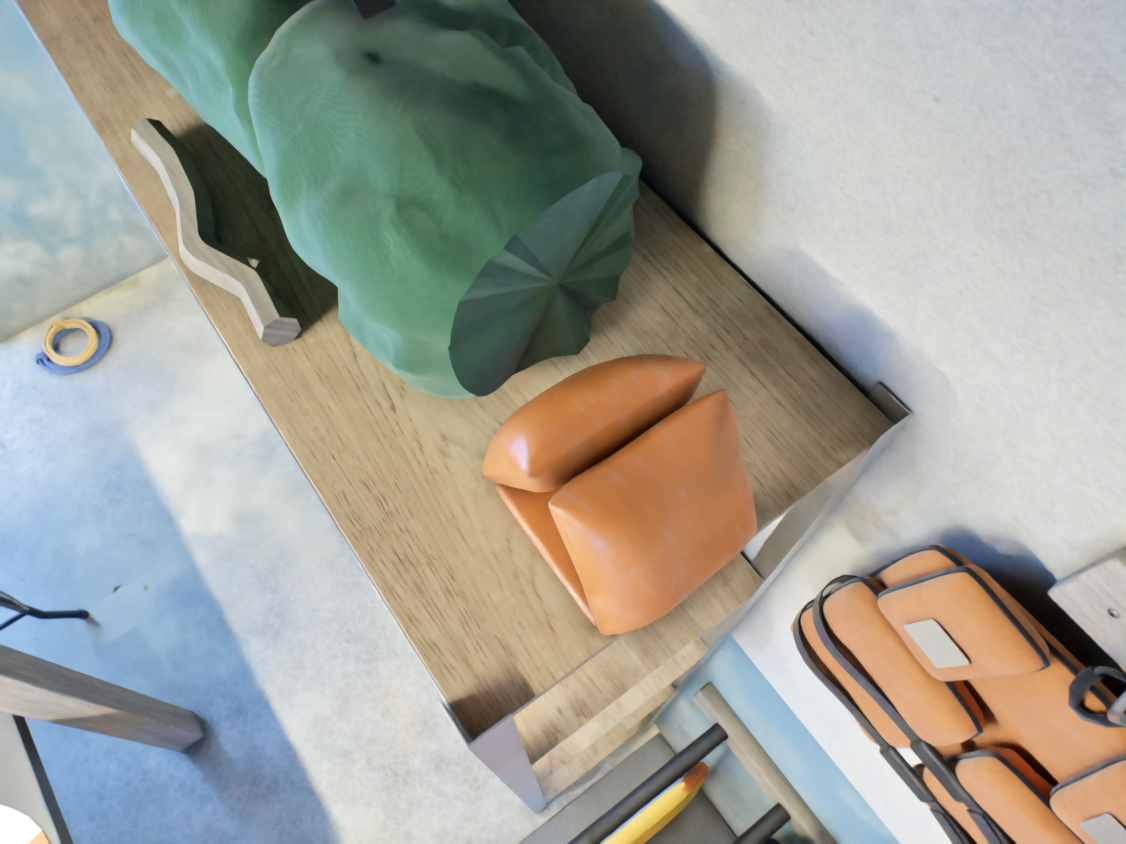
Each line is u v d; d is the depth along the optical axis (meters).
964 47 0.414
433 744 2.225
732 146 0.617
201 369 2.804
